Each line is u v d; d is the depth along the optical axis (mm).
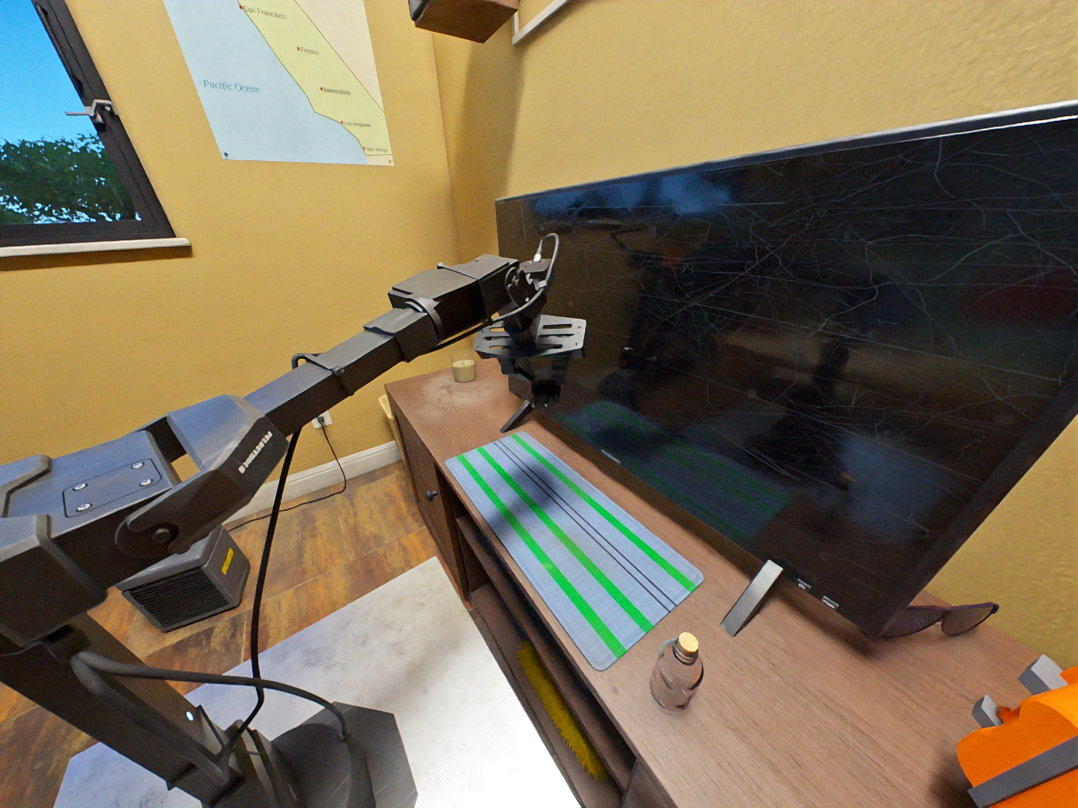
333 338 1311
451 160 1258
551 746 687
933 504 265
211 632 965
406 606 547
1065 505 353
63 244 857
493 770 375
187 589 933
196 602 957
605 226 455
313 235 1153
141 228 993
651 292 426
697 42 506
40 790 685
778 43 433
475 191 1180
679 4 510
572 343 401
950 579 448
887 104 374
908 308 246
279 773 290
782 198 288
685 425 443
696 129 544
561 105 756
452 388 1011
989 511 242
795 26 415
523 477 634
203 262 1031
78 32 802
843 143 248
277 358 1235
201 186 967
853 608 337
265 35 920
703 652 368
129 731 181
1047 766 191
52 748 745
